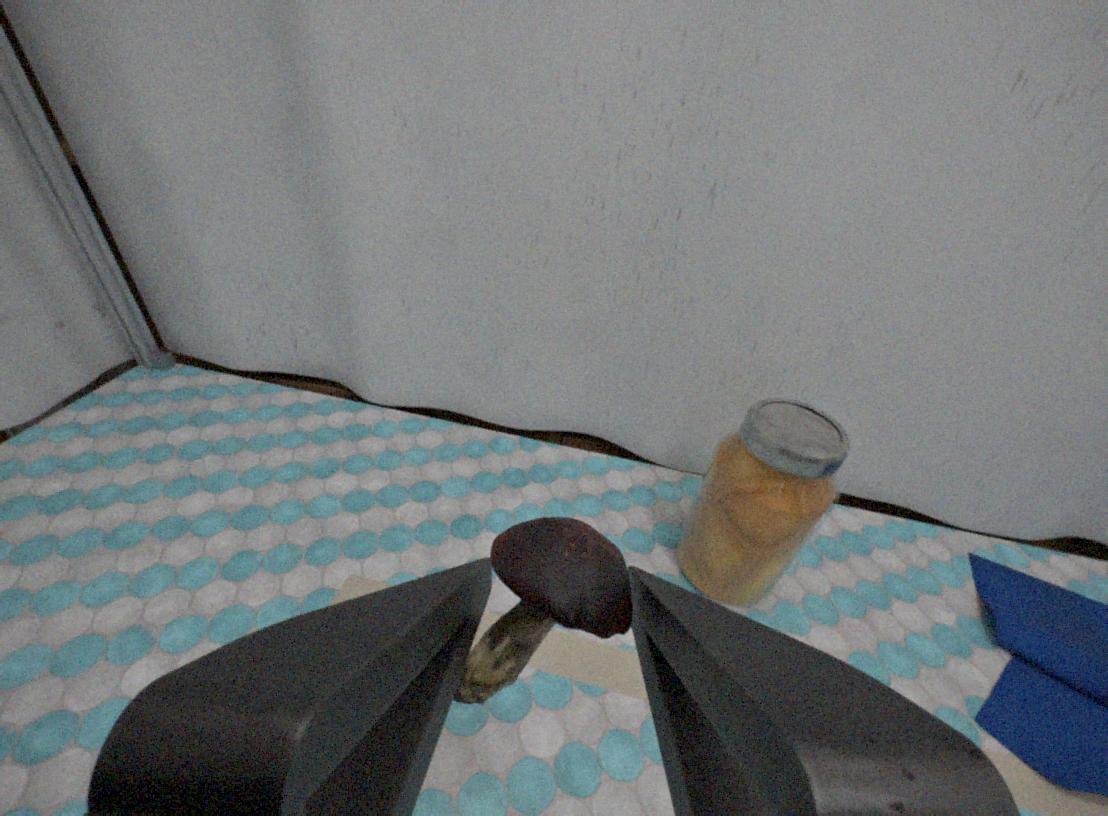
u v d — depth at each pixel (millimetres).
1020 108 321
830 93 325
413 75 383
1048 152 335
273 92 416
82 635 348
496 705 339
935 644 410
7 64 417
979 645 413
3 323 474
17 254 478
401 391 577
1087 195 343
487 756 314
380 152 416
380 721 85
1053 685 390
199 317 578
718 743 84
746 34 323
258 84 417
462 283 484
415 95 391
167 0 389
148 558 400
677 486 529
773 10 311
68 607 362
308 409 569
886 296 405
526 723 332
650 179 398
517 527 106
